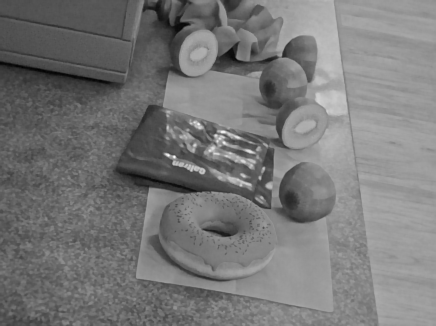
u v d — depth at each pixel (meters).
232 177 1.095
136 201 1.067
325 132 1.253
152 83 1.276
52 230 1.003
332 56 1.428
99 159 1.118
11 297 0.916
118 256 0.988
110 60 1.228
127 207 1.055
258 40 1.393
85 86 1.240
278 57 1.396
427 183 3.073
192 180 1.081
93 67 1.234
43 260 0.964
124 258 0.987
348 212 1.120
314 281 1.009
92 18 1.206
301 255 1.040
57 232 1.002
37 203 1.034
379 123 3.323
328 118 1.283
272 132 1.228
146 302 0.942
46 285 0.937
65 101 1.204
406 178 3.075
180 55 1.277
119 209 1.050
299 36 1.330
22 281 0.935
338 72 1.391
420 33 3.960
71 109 1.192
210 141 1.143
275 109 1.275
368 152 3.160
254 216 1.012
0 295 0.915
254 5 1.521
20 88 1.210
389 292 2.611
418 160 3.174
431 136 3.313
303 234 1.070
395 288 2.629
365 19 3.978
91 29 1.213
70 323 0.903
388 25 3.969
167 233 0.982
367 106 3.403
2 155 1.092
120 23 1.208
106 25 1.210
